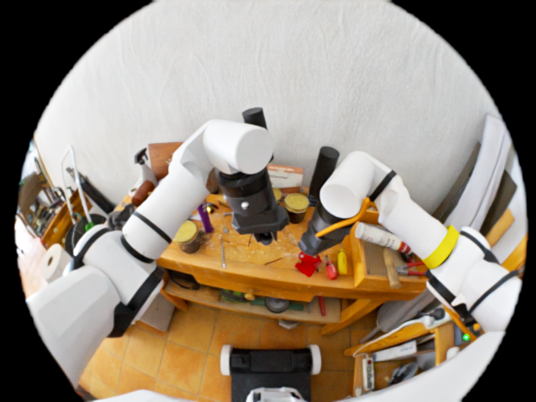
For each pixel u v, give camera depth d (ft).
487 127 1.188
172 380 3.062
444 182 2.324
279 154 2.623
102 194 3.848
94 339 0.363
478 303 0.459
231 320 4.165
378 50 1.289
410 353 1.987
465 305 0.579
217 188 2.843
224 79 1.874
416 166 2.297
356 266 1.912
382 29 1.043
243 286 2.187
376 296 1.954
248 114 0.853
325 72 1.677
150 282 0.715
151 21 1.056
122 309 0.576
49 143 2.434
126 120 2.309
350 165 0.921
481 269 0.533
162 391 2.825
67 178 3.498
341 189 0.848
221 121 0.863
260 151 0.813
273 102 2.067
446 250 0.748
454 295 0.676
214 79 1.873
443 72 1.122
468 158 1.843
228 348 3.283
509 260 0.619
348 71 1.606
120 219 2.118
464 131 1.577
